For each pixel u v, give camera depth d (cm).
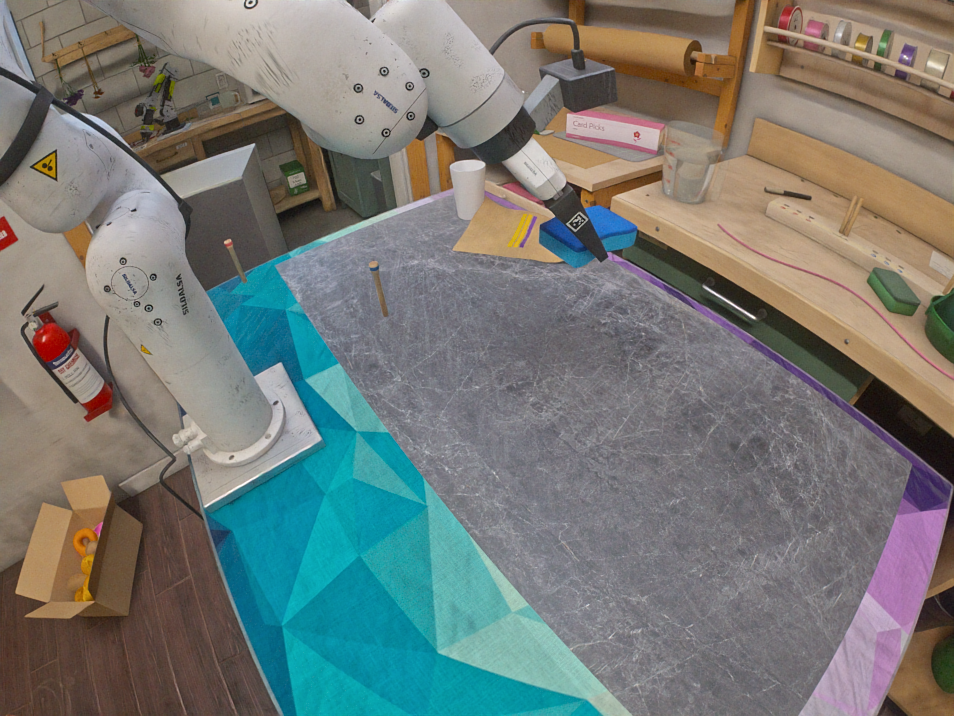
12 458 91.0
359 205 250.4
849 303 53.7
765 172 94.1
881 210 78.0
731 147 109.3
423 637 34.8
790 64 79.5
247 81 18.4
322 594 37.7
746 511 41.0
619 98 133.3
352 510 44.5
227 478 45.4
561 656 32.9
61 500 110.5
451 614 36.3
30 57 138.3
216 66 18.0
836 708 24.7
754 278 60.7
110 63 175.6
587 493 44.7
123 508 127.1
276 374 57.5
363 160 230.9
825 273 59.6
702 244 66.5
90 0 14.1
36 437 95.0
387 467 48.3
